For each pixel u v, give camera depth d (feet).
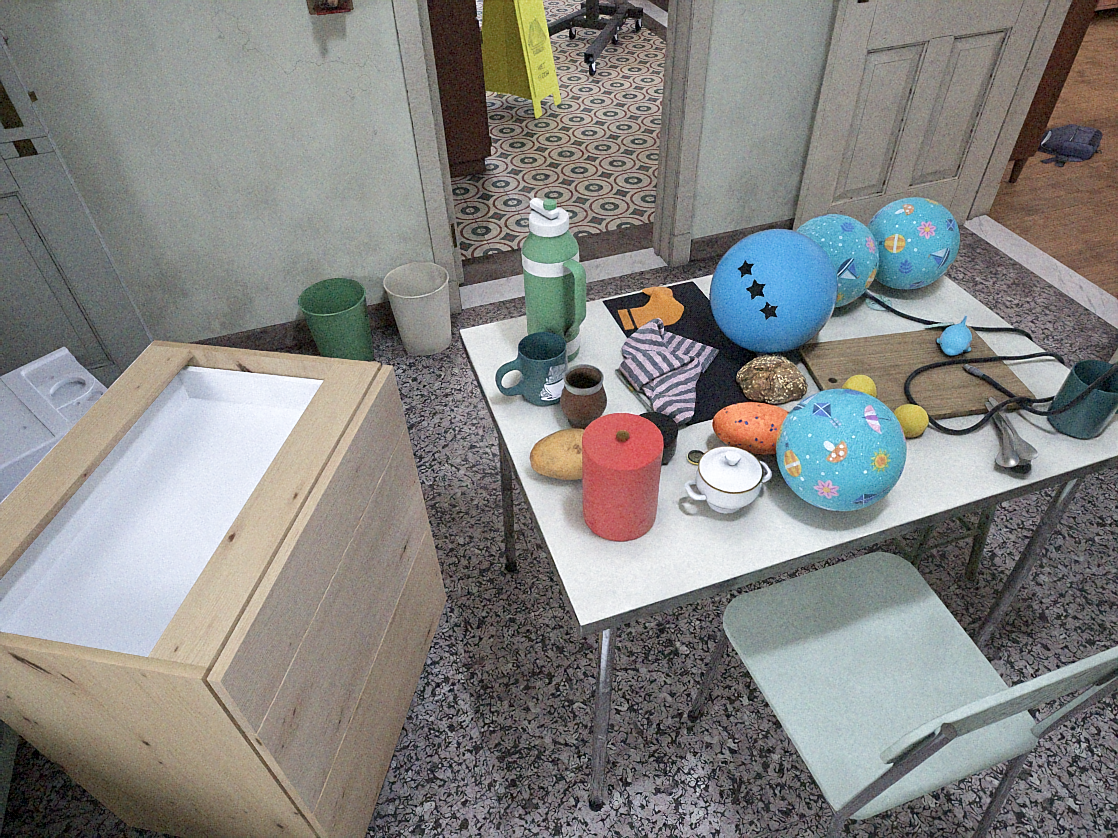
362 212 8.109
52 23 6.189
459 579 6.429
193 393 4.617
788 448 3.484
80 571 3.713
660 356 4.362
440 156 7.986
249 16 6.606
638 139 12.863
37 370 6.584
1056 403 3.994
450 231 8.595
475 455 7.497
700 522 3.641
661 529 3.616
